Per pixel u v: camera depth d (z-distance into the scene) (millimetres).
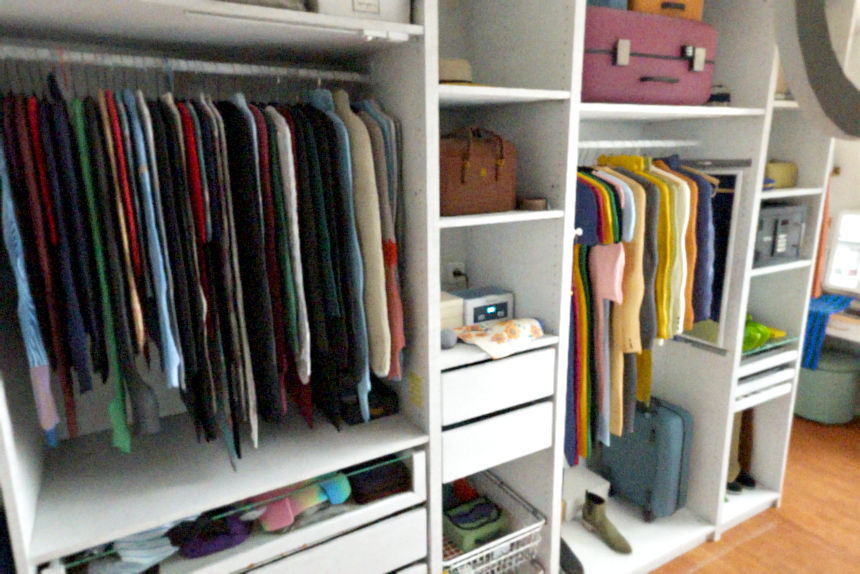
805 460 3267
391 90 1588
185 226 1299
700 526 2579
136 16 1212
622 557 2386
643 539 2494
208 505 1356
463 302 1926
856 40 3572
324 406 1732
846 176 3699
